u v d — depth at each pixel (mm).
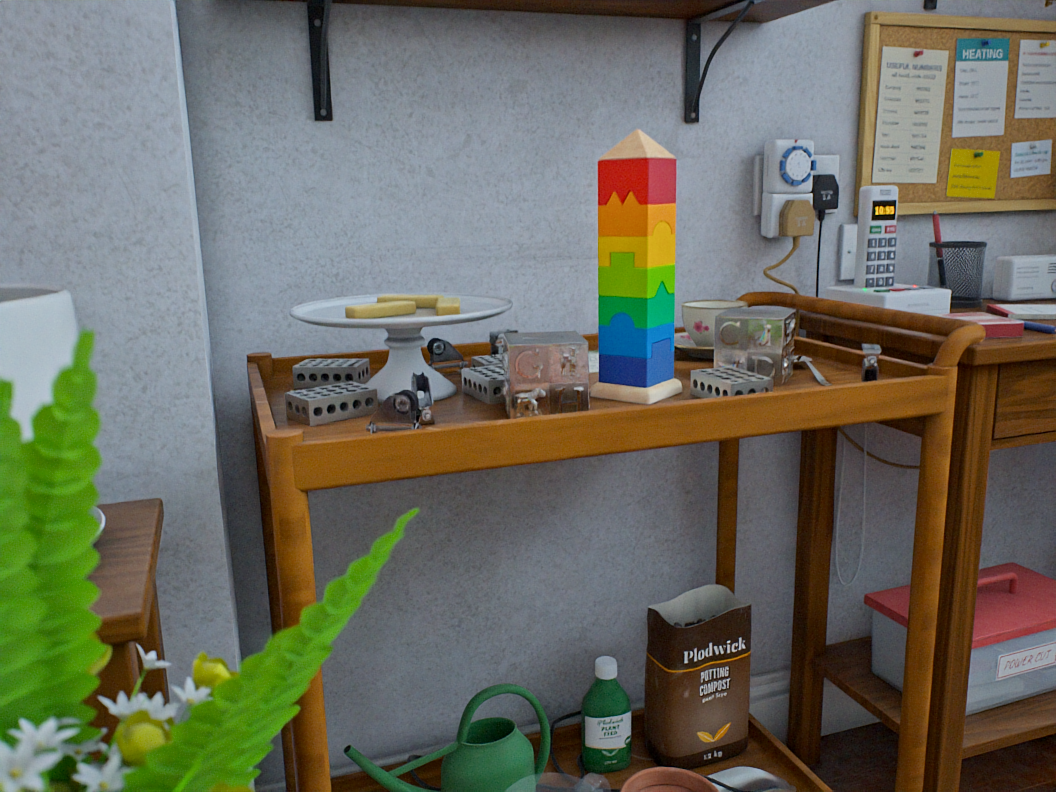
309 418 865
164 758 313
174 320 779
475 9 1153
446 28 1153
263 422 794
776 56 1314
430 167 1181
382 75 1139
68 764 356
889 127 1388
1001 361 1059
